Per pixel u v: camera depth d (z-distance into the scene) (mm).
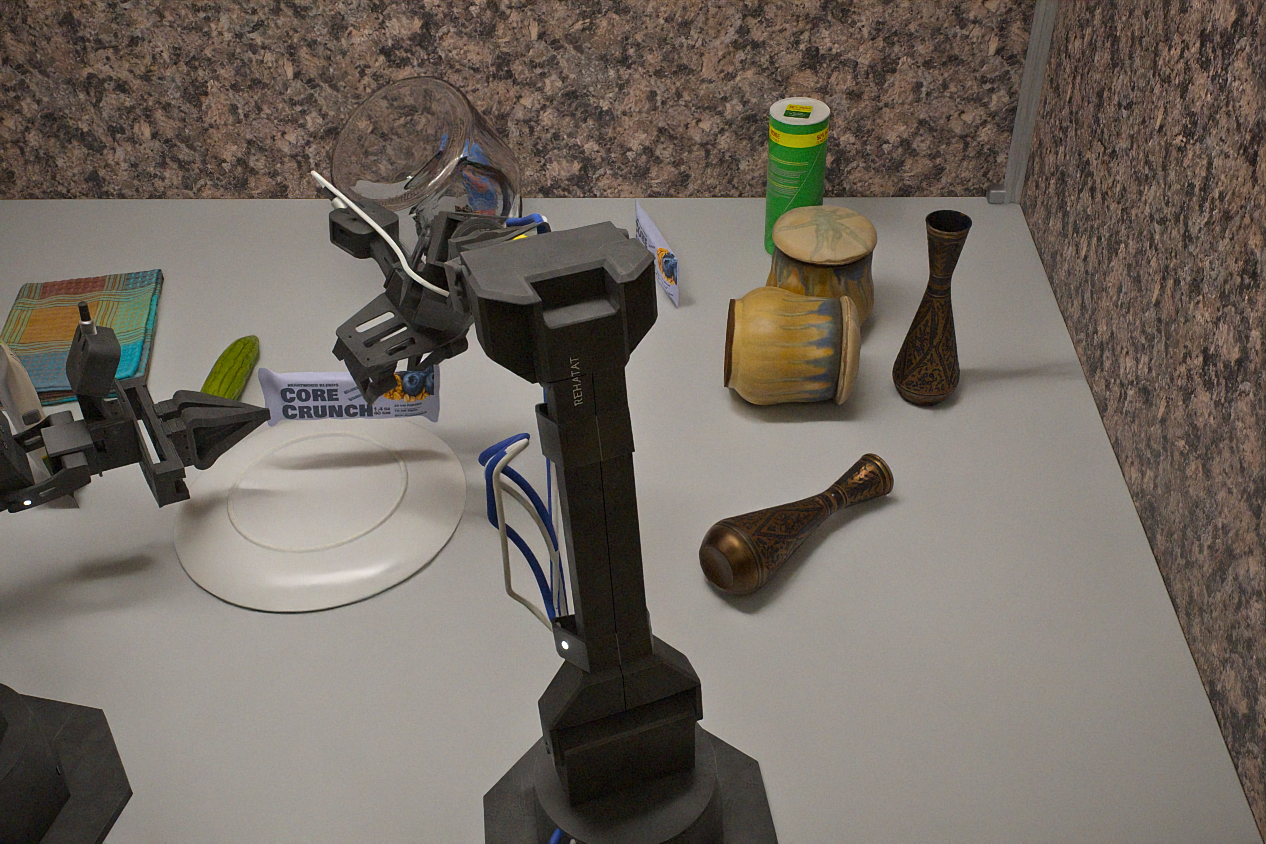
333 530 1109
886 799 902
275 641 1038
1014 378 1281
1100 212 1237
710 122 1527
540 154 1567
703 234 1522
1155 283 1084
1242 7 912
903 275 1437
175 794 925
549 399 668
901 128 1519
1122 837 872
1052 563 1078
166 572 1104
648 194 1595
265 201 1623
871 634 1023
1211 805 889
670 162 1565
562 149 1561
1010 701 966
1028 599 1046
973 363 1303
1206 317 973
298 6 1461
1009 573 1070
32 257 1532
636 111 1523
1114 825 880
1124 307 1163
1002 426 1222
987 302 1389
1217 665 947
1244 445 903
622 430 676
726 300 1409
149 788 930
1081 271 1297
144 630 1052
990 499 1142
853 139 1531
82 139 1588
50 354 1348
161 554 1122
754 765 917
